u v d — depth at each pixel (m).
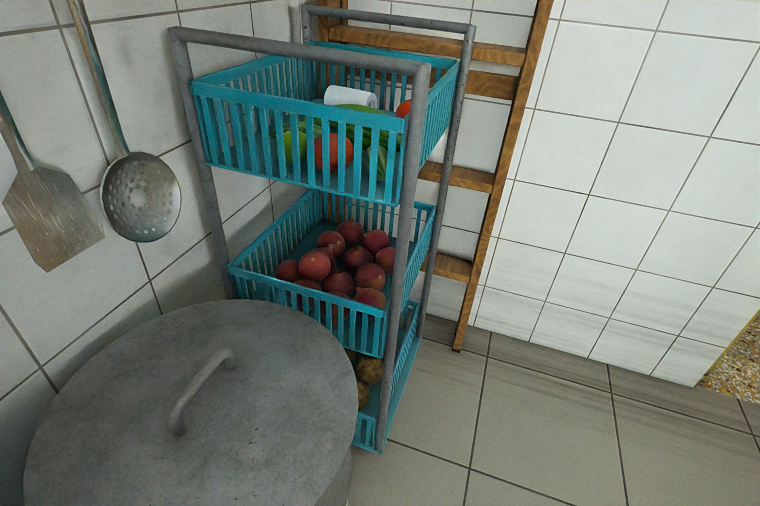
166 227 0.480
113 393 0.406
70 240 0.379
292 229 0.779
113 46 0.419
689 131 0.723
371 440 0.769
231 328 0.484
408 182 0.433
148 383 0.416
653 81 0.700
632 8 0.655
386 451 0.837
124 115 0.450
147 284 0.541
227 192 0.657
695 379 1.001
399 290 0.524
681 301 0.902
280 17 0.681
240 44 0.408
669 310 0.923
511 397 0.961
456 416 0.911
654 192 0.797
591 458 0.855
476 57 0.668
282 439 0.380
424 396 0.947
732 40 0.639
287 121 0.638
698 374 0.991
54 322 0.430
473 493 0.783
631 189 0.807
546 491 0.795
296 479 0.357
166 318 0.497
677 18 0.645
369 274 0.685
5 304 0.380
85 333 0.469
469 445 0.859
